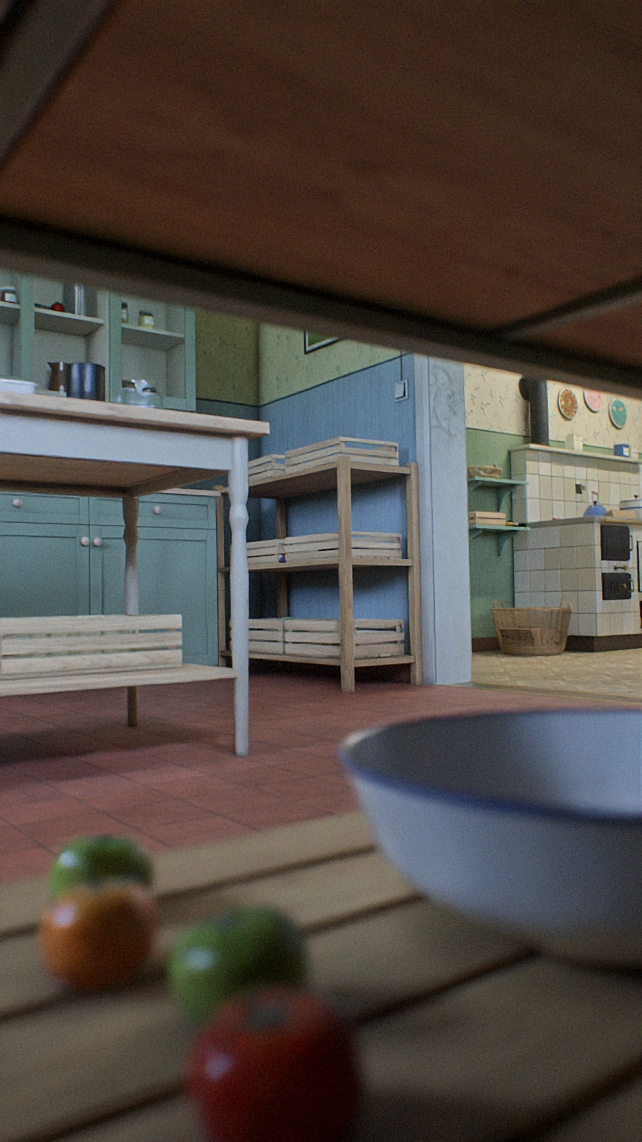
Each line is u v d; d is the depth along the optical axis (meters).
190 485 4.378
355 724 2.470
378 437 3.829
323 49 0.424
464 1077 0.343
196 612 3.844
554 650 5.086
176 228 0.629
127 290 0.675
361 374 3.930
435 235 0.649
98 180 0.553
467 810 0.400
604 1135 0.303
